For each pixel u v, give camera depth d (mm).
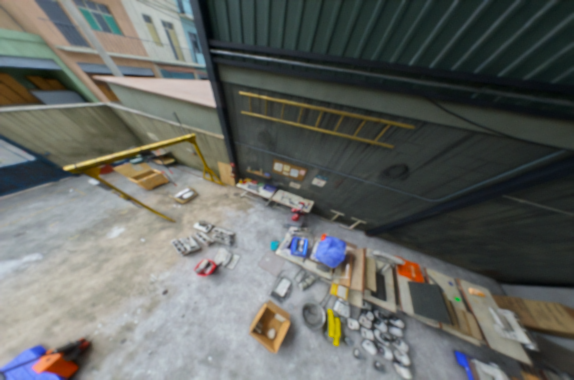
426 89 1496
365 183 2812
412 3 1153
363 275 2220
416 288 2462
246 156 3635
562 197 1767
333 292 2300
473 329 2084
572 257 2337
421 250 3888
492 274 3503
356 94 1738
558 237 2171
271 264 3200
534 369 2336
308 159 2900
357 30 1368
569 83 1160
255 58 1786
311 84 1838
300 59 1704
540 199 1874
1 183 3485
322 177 3148
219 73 2194
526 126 1411
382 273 2714
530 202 1947
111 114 4504
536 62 1144
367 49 1438
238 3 1526
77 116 3971
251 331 2128
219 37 1844
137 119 4308
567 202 1787
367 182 2773
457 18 1129
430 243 3496
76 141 4189
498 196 1930
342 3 1278
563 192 1725
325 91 1838
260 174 3839
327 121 2156
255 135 2950
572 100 1215
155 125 4176
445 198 2358
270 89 2085
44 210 3503
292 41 1608
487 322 2316
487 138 1611
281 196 4036
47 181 4062
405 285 2599
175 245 3047
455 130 1664
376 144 2073
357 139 2116
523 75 1212
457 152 1824
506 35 1106
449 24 1162
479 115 1476
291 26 1519
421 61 1365
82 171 2135
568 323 2369
